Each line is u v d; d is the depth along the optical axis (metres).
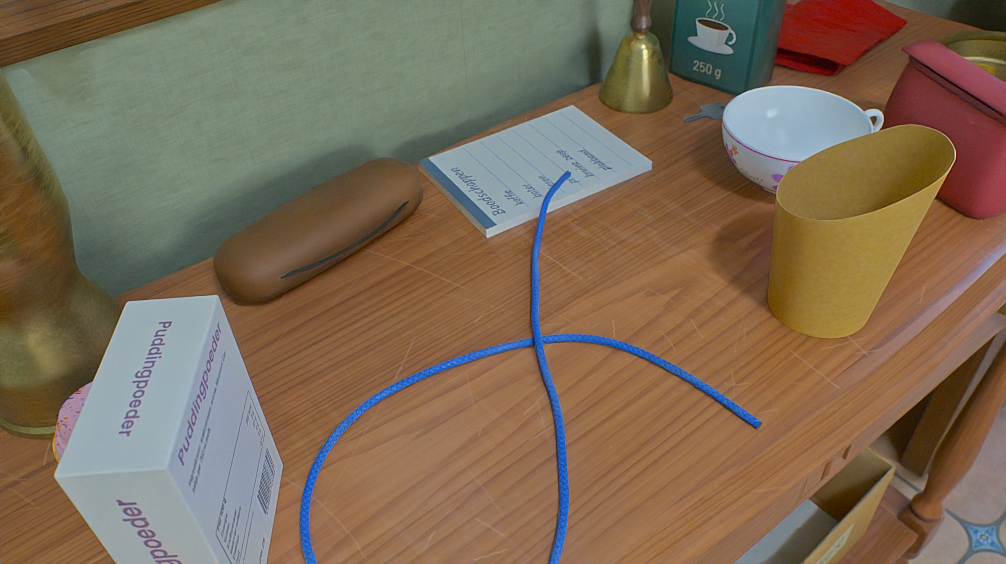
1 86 0.365
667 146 0.645
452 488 0.416
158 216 0.576
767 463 0.425
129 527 0.304
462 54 0.670
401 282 0.537
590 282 0.529
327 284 0.539
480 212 0.578
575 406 0.452
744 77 0.683
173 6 0.500
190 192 0.582
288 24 0.562
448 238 0.570
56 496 0.423
